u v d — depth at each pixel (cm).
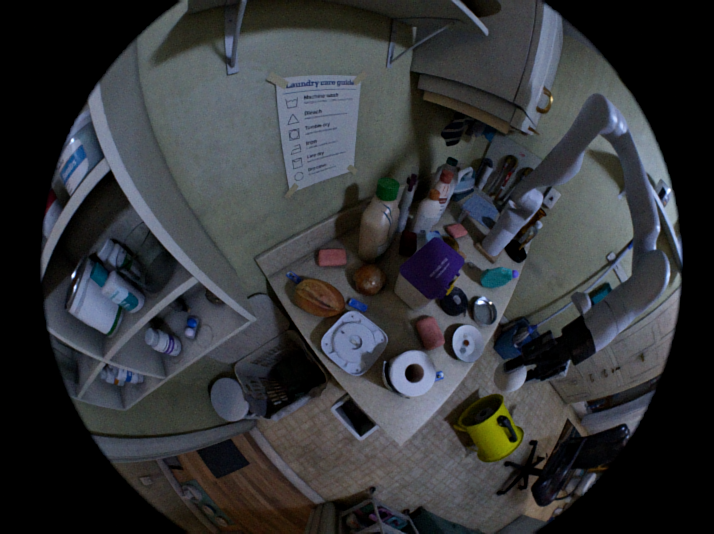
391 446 88.8
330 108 32.1
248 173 31.8
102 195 8.2
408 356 37.3
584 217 52.9
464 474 67.6
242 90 18.4
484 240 68.0
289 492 57.7
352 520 37.1
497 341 132.4
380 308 53.5
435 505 51.2
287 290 54.4
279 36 13.2
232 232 38.3
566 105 29.5
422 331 47.7
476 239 73.6
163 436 20.4
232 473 56.3
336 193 54.3
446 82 31.1
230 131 22.9
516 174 79.3
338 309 48.4
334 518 39.1
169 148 16.1
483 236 75.4
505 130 29.8
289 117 28.4
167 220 14.5
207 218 31.0
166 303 17.9
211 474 48.0
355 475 73.8
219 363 69.3
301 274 57.9
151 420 20.7
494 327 51.1
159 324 31.1
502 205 95.0
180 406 41.8
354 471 75.9
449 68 25.6
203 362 59.1
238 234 40.0
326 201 53.9
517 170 77.4
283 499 52.0
